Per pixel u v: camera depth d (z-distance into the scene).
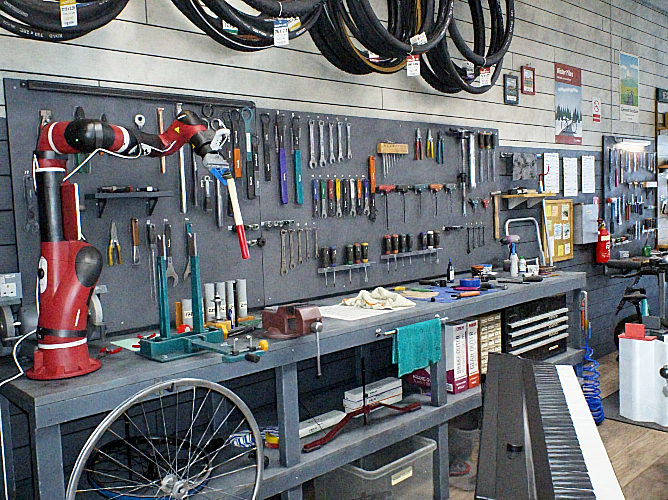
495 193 4.045
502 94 4.154
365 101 3.282
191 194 2.581
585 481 1.463
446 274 3.795
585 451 1.645
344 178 3.168
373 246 3.326
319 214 3.061
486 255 4.045
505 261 3.938
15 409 2.163
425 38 2.960
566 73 4.729
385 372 3.448
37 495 1.688
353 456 2.462
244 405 1.997
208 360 1.986
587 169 4.990
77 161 2.248
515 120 4.270
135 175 2.414
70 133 1.941
